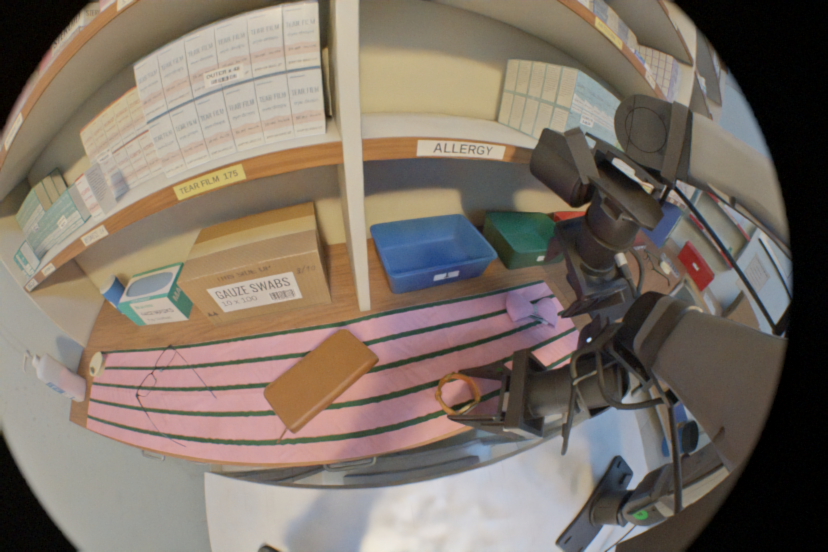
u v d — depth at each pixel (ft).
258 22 0.305
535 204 1.832
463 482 0.687
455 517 0.577
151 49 0.303
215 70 0.379
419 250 1.651
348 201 0.777
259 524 0.510
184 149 0.534
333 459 0.796
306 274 1.124
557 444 0.729
